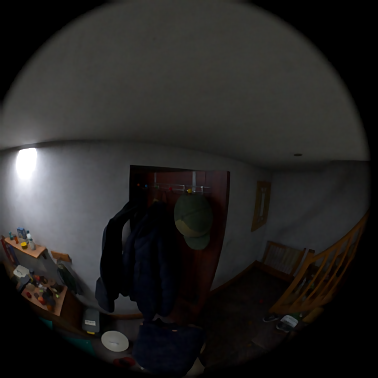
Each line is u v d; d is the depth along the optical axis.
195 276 0.509
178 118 0.431
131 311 0.662
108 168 0.659
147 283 0.375
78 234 0.550
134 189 1.063
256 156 0.898
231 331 0.383
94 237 0.608
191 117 0.417
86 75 0.127
